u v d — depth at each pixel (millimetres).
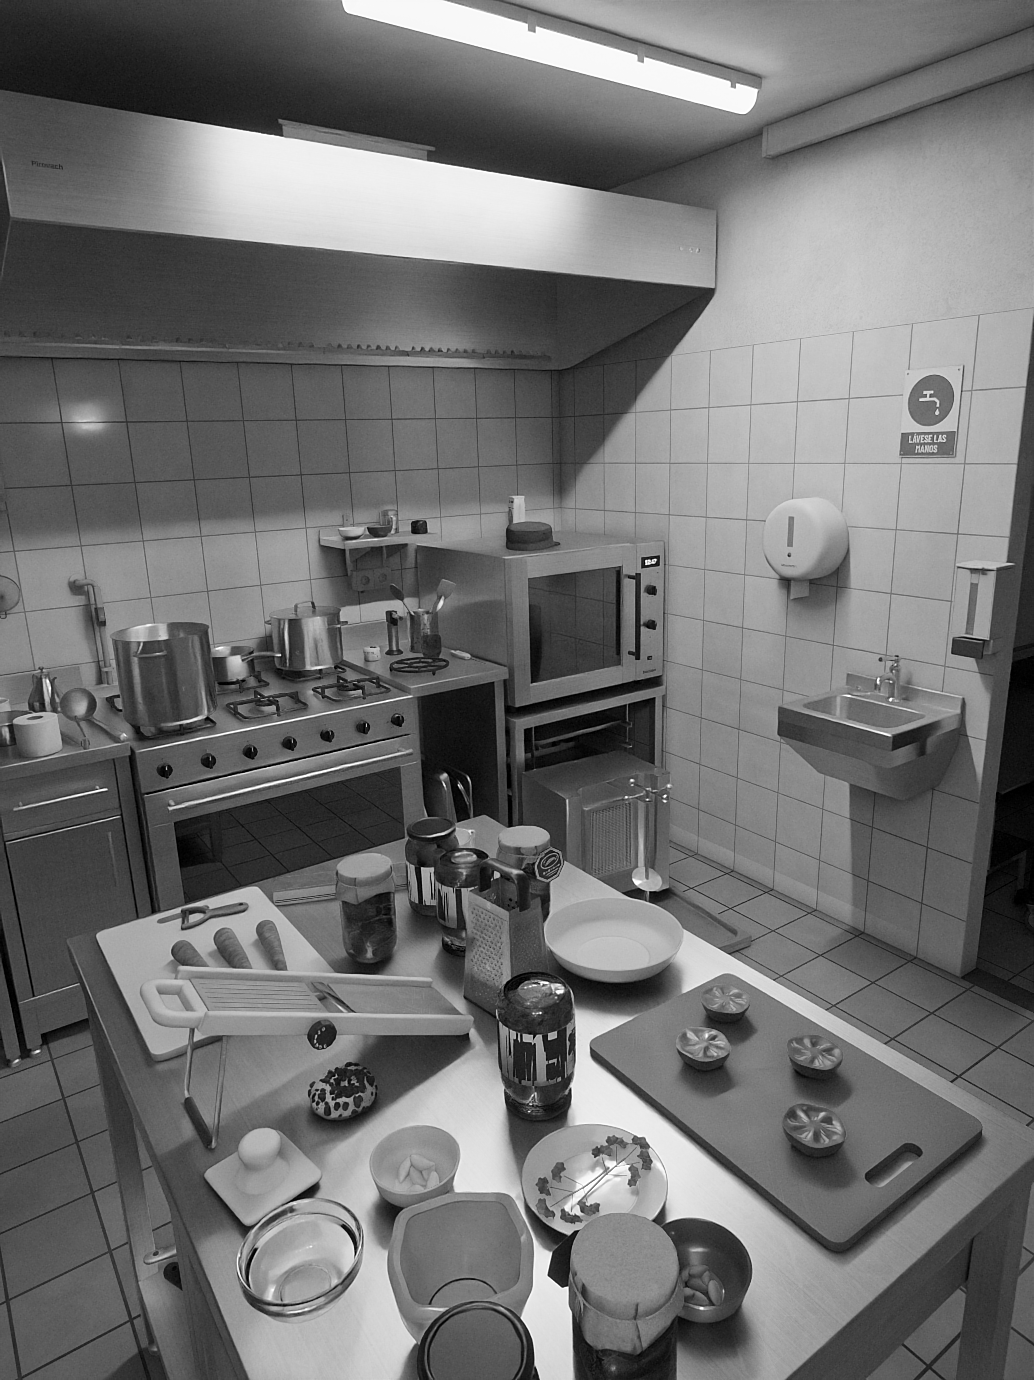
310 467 3439
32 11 2001
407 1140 1031
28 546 2949
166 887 2678
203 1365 1115
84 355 2896
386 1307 861
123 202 2086
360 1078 1125
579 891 1645
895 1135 1036
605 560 3444
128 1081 1181
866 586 2917
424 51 2262
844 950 3056
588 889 1651
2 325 2755
